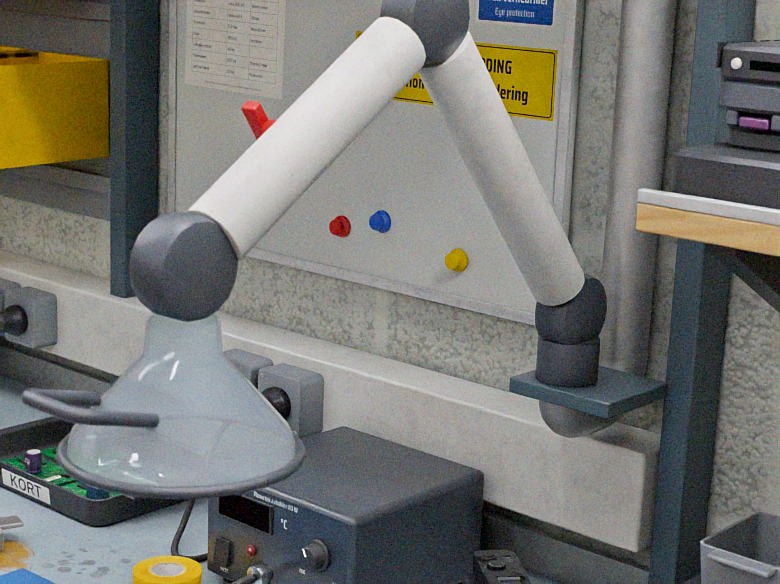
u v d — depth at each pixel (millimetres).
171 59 1853
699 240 1113
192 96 1842
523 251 1293
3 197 2168
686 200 1115
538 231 1278
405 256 1648
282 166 1035
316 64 1696
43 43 2036
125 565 1550
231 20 1776
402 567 1439
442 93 1174
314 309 1777
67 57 1982
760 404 1403
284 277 1803
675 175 1148
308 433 1672
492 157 1217
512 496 1520
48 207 2099
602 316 1384
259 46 1751
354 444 1576
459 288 1604
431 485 1466
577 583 1538
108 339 1927
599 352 1376
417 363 1681
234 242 1011
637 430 1477
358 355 1701
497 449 1524
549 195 1509
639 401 1361
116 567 1545
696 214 1111
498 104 1200
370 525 1390
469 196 1577
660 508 1421
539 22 1486
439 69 1156
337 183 1701
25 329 1983
